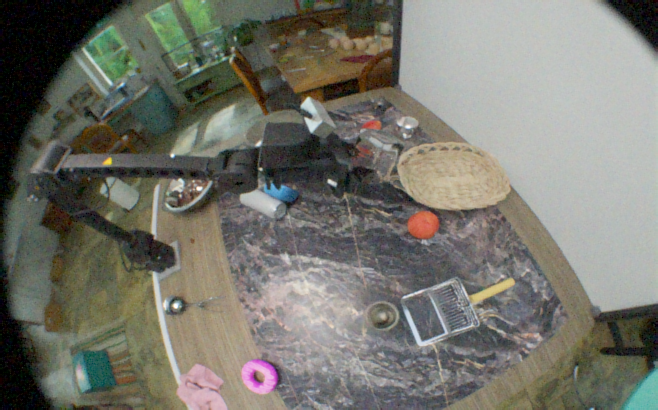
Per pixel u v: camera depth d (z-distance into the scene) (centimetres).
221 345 52.3
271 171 33.6
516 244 60.0
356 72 98.4
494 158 66.1
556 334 48.5
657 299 26.6
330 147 34.6
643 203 26.6
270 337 53.2
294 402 46.2
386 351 51.0
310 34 147.2
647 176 23.4
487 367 47.4
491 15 31.3
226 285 59.3
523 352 47.8
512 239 60.6
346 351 51.4
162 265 56.9
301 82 96.3
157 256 54.2
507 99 49.2
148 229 157.9
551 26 21.8
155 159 24.8
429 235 56.7
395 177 70.7
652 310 26.8
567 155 42.1
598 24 12.6
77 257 153.5
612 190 33.8
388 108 86.7
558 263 56.7
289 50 126.7
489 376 46.3
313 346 52.2
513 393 43.5
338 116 85.6
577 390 85.5
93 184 208.0
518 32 30.0
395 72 84.8
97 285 137.4
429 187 66.2
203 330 54.0
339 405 45.8
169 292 58.8
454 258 59.4
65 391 80.6
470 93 60.3
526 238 60.6
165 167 25.5
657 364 70.5
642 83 13.8
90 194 198.5
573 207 47.9
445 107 76.1
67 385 85.3
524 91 42.3
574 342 46.6
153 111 187.0
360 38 113.0
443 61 59.6
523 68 37.4
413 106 87.2
